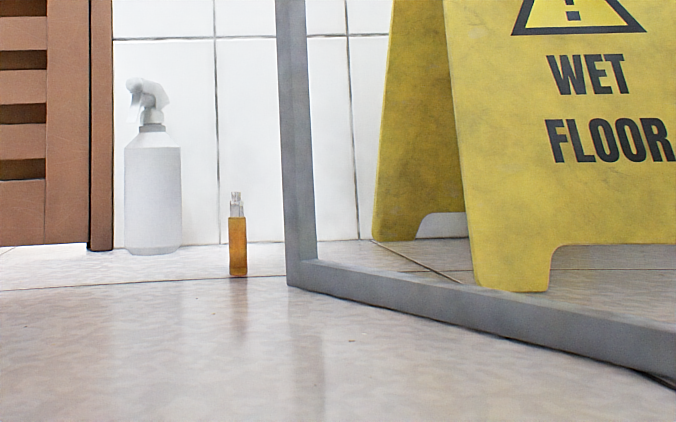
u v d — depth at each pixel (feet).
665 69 2.333
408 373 1.335
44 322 1.833
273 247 3.074
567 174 2.172
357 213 3.261
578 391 1.253
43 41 3.266
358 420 1.114
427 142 3.104
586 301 1.951
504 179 2.153
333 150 3.293
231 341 1.573
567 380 1.307
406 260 2.646
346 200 3.266
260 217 3.228
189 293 2.120
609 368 1.382
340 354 1.457
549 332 1.492
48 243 3.137
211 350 1.509
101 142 3.199
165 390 1.272
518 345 1.522
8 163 3.272
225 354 1.476
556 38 2.358
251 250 2.999
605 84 2.300
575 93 2.281
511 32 2.358
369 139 3.312
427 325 1.684
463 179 2.159
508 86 2.278
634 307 1.891
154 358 1.467
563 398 1.218
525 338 1.534
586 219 2.120
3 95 3.220
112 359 1.474
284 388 1.262
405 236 3.157
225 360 1.435
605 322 1.406
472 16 2.375
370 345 1.520
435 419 1.118
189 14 3.335
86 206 3.169
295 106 2.190
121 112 3.249
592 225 2.114
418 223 3.153
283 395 1.227
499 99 2.258
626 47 2.358
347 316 1.779
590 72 2.313
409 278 1.813
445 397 1.212
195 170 3.236
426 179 3.127
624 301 1.960
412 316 1.772
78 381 1.345
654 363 1.340
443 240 3.204
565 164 2.184
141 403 1.213
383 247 3.002
